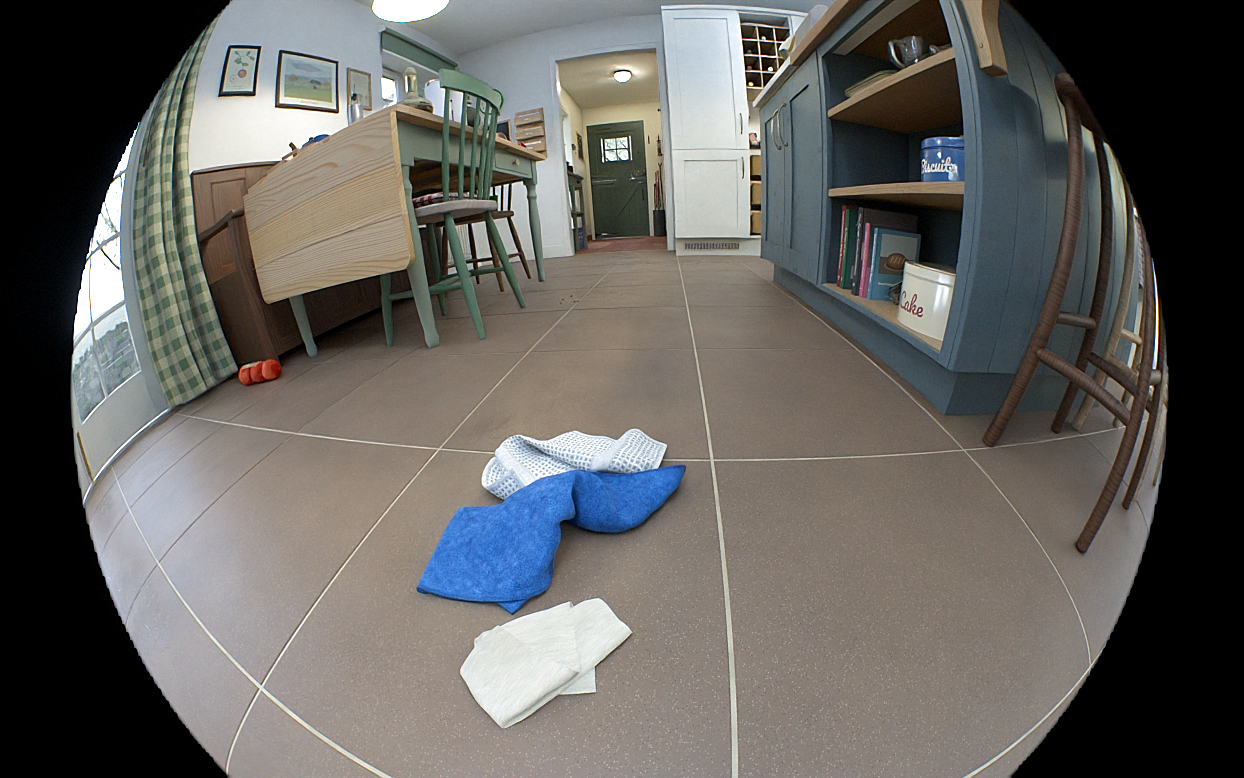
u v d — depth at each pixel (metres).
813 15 0.613
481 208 1.094
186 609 0.202
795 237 1.197
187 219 0.709
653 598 0.314
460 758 0.174
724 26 1.900
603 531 0.385
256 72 0.793
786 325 1.038
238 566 0.301
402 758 0.163
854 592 0.283
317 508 0.426
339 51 1.299
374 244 0.849
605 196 5.848
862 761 0.142
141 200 0.425
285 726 0.147
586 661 0.253
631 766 0.177
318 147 0.717
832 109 0.727
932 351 0.498
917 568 0.285
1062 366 0.272
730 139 2.342
